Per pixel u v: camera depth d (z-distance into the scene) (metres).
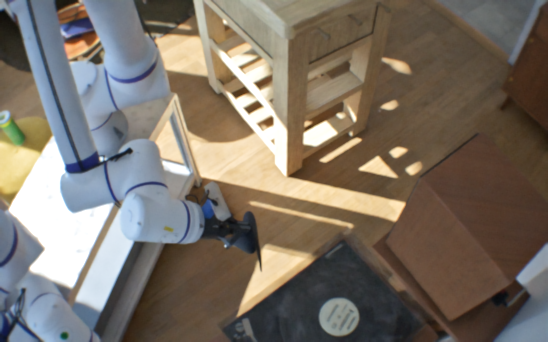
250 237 1.172
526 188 0.549
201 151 2.206
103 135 1.380
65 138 0.888
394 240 0.724
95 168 0.947
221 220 0.987
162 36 2.639
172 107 1.561
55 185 1.376
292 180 2.113
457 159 0.575
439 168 0.568
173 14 2.739
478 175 0.561
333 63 1.925
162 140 2.246
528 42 1.828
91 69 1.244
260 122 2.150
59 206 1.337
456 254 0.570
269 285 1.865
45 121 1.857
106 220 1.316
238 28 1.651
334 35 1.495
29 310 0.821
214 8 1.748
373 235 1.963
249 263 1.916
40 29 0.782
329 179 2.110
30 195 1.359
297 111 1.727
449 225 0.553
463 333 0.677
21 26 0.779
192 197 2.081
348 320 1.085
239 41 2.008
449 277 0.617
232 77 2.442
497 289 0.515
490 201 0.541
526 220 0.525
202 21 1.957
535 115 2.055
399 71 2.446
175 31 2.657
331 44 1.527
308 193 2.077
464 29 2.638
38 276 0.956
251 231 1.166
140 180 0.941
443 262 0.613
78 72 1.241
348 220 2.004
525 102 2.071
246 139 2.234
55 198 1.351
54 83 0.835
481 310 0.694
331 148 2.195
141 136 1.460
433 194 0.552
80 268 1.233
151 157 0.980
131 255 1.719
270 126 2.269
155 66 1.227
